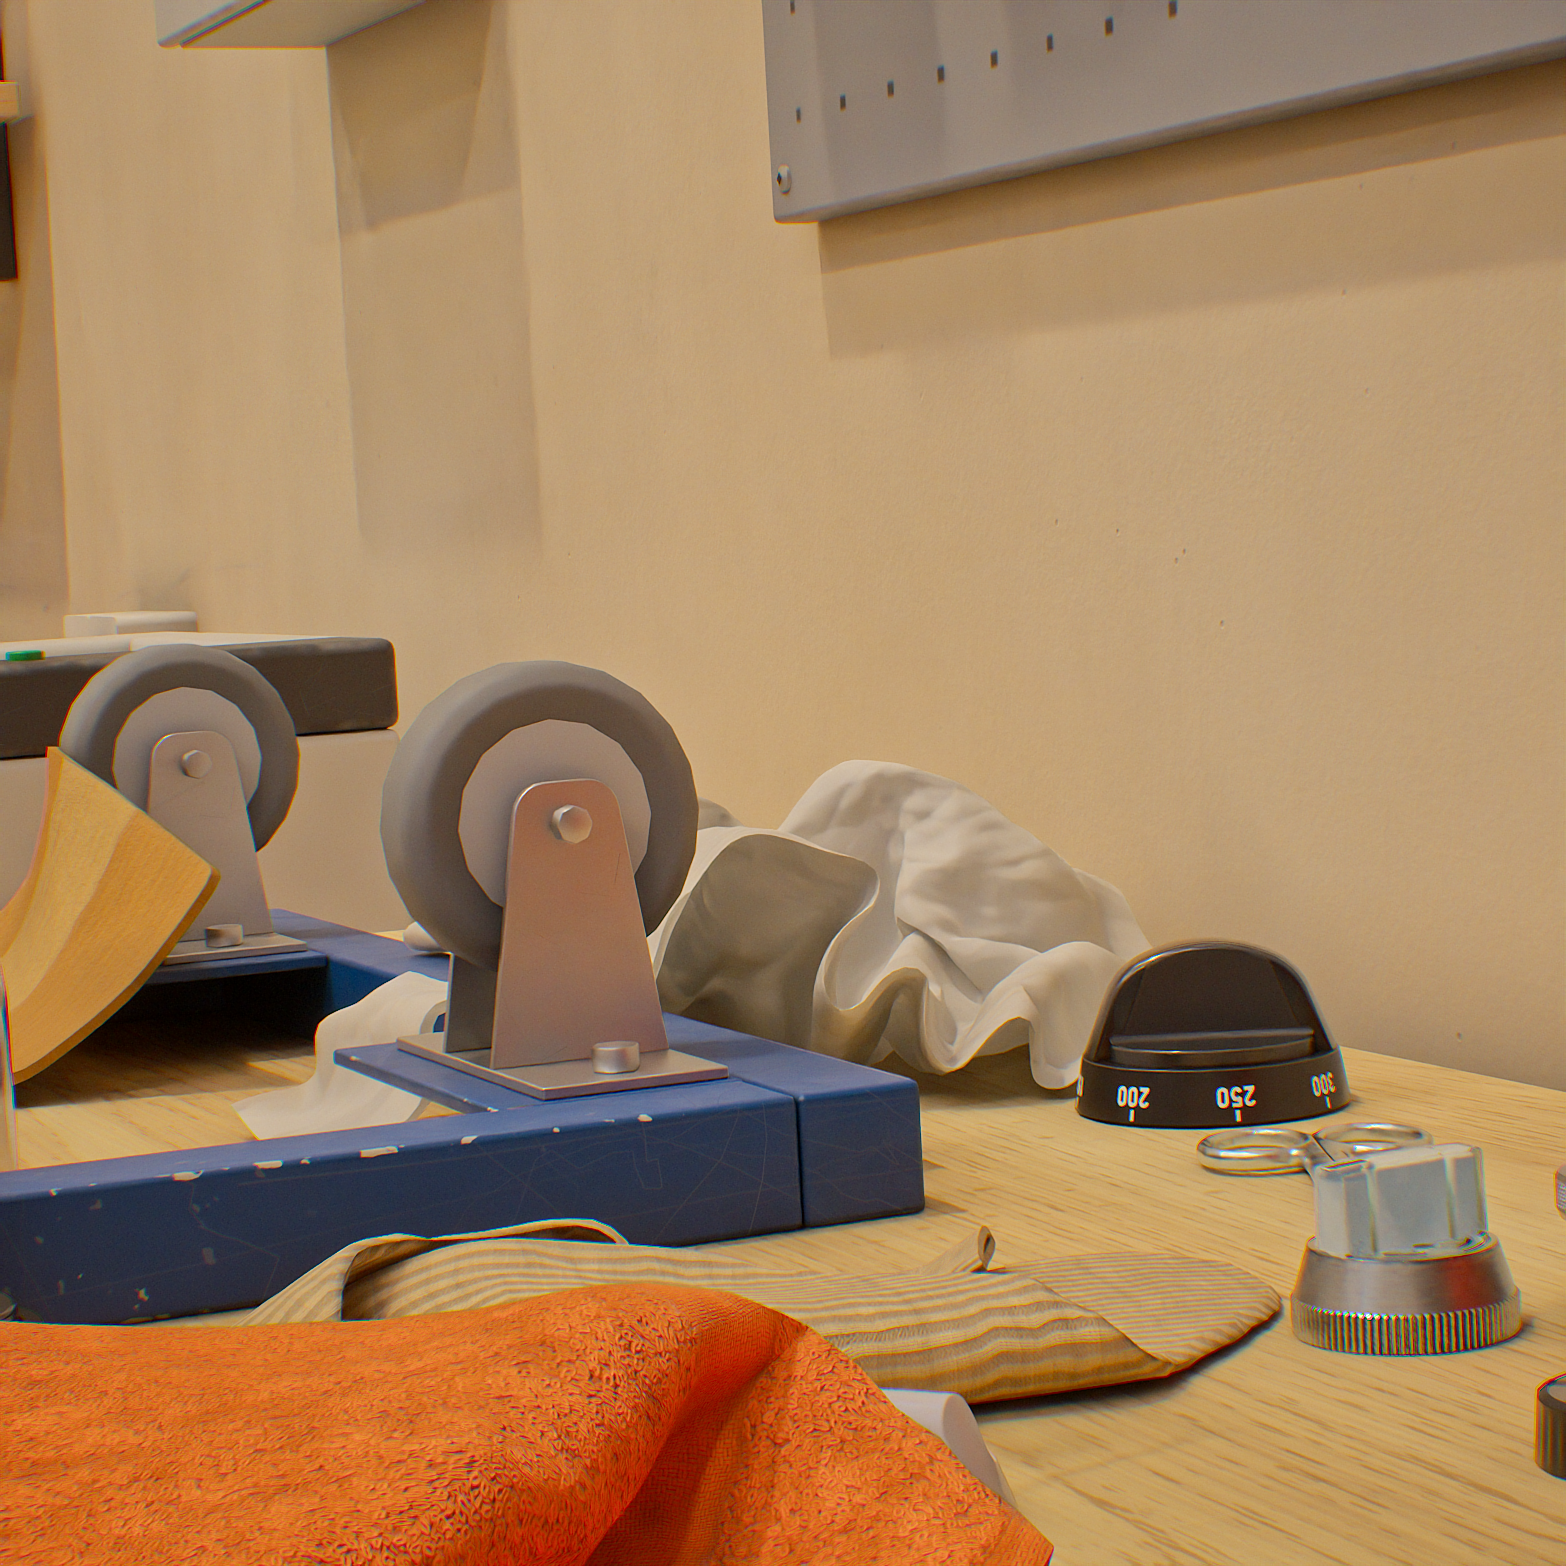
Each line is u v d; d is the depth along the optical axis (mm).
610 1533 470
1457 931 1022
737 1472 473
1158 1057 928
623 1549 468
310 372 1952
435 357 1767
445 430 1762
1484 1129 896
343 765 1679
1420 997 1042
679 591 1514
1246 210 1092
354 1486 407
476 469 1727
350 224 1870
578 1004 866
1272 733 1103
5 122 2474
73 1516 405
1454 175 995
